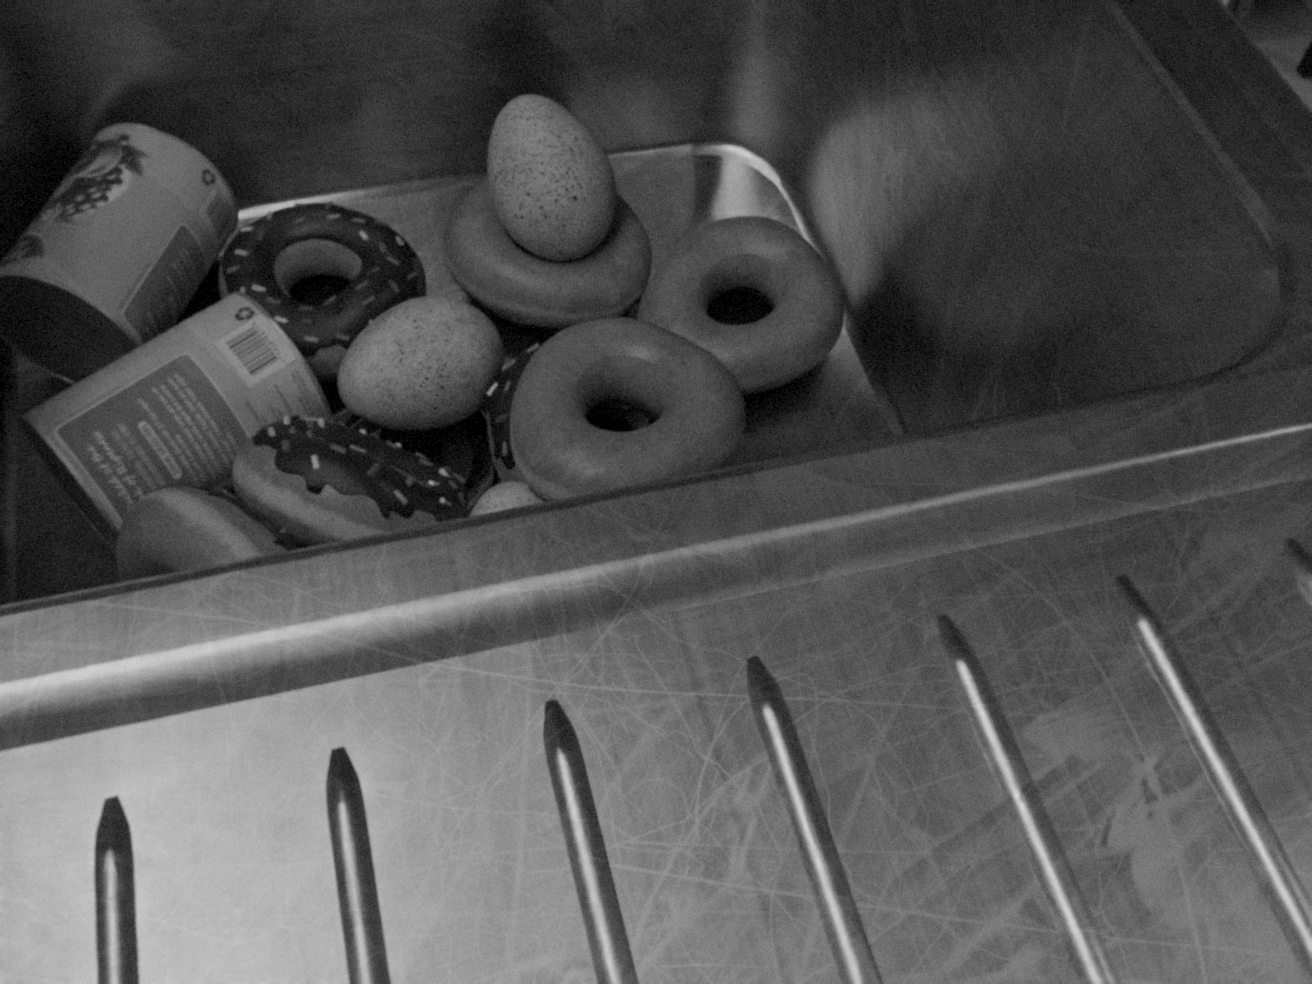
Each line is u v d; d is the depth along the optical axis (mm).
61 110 603
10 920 241
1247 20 1844
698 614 286
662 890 251
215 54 601
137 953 239
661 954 244
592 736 268
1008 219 491
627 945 243
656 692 274
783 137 695
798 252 618
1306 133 377
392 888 248
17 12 560
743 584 289
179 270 588
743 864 255
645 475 488
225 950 240
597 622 282
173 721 265
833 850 255
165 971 238
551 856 253
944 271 549
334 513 475
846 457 304
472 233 616
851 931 245
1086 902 254
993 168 496
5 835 250
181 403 513
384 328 557
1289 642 289
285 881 248
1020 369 500
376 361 551
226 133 636
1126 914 253
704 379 518
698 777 264
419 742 265
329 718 267
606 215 599
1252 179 367
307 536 480
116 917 240
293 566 280
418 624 275
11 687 261
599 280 611
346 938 241
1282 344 332
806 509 295
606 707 272
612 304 615
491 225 620
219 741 263
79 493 522
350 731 266
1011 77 473
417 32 619
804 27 643
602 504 293
